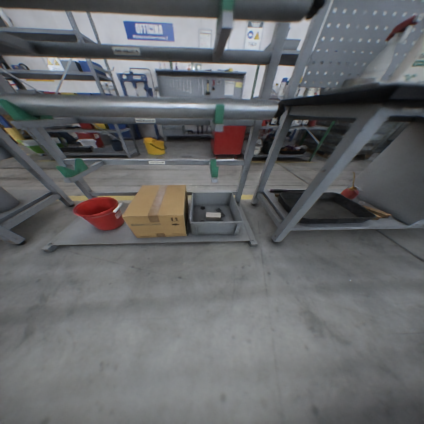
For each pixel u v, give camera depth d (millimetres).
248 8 368
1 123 2930
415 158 786
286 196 1019
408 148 812
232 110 529
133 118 738
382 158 928
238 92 3517
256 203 1252
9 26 1380
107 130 1998
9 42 470
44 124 572
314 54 606
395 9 527
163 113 533
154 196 879
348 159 467
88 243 833
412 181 798
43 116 569
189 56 580
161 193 911
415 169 787
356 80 453
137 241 853
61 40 1456
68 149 2198
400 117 779
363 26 554
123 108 512
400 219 849
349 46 592
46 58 2987
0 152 807
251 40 2908
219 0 355
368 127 393
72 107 504
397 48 602
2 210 847
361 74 609
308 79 667
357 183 1078
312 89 1791
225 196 1111
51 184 1033
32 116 531
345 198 954
